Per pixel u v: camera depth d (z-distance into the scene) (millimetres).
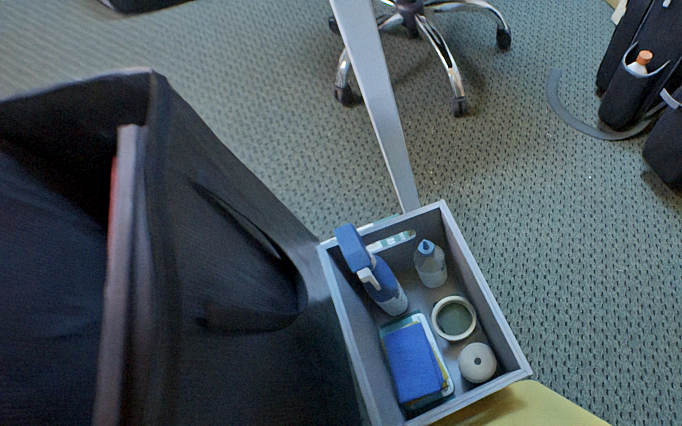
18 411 262
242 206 380
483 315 516
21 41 914
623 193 732
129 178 299
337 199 718
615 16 963
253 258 362
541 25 968
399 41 932
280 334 362
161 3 960
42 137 328
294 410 343
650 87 683
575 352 593
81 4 983
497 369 574
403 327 541
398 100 839
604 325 613
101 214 392
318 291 542
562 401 392
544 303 629
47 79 855
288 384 345
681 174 650
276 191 724
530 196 726
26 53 894
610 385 571
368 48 343
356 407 535
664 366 585
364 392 384
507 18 979
